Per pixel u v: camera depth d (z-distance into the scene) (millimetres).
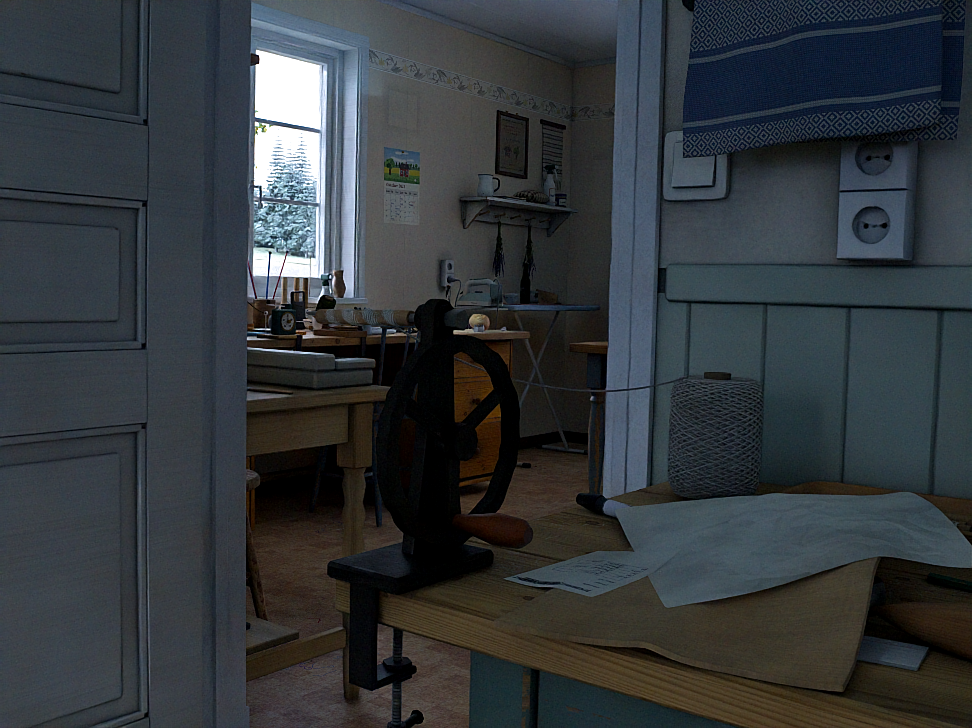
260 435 2094
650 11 1212
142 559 1677
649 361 1233
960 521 882
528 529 725
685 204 1208
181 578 1739
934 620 593
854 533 690
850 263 1093
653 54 1213
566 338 6554
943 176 1031
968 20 1009
